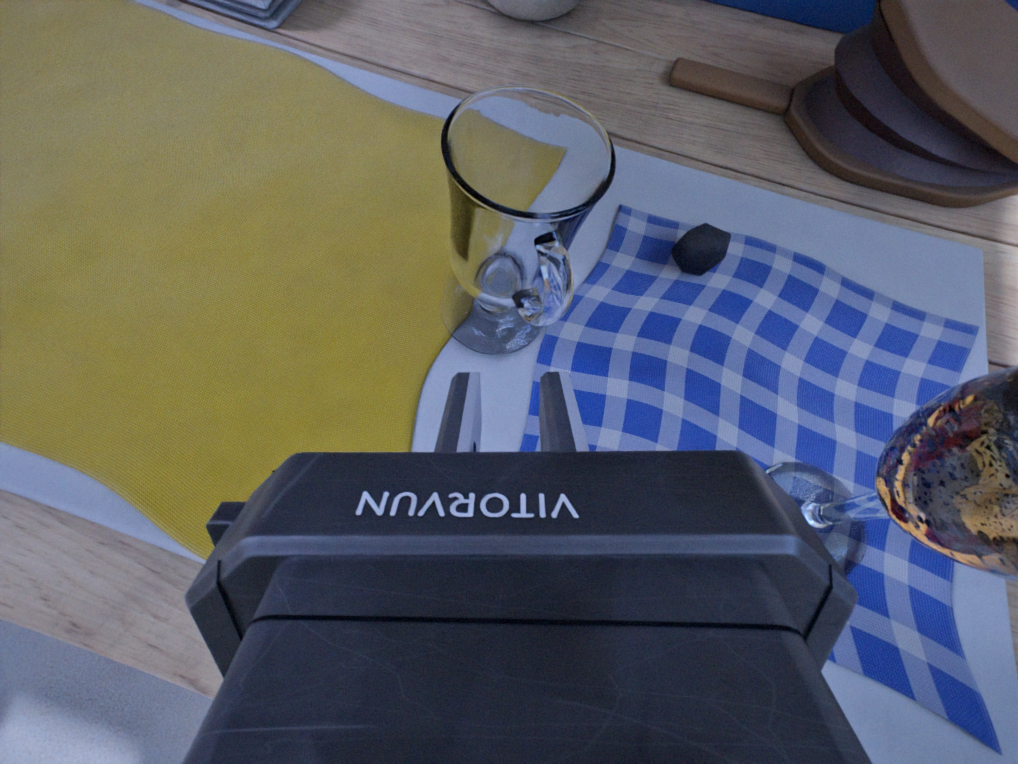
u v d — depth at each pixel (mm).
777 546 82
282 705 63
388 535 83
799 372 342
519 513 87
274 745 60
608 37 504
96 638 267
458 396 147
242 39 451
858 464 316
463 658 68
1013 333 380
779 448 317
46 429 298
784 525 85
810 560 84
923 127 396
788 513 91
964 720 262
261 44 450
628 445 313
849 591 89
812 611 90
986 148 401
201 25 456
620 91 471
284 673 67
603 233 384
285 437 304
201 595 88
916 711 264
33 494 284
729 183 413
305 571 80
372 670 67
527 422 315
